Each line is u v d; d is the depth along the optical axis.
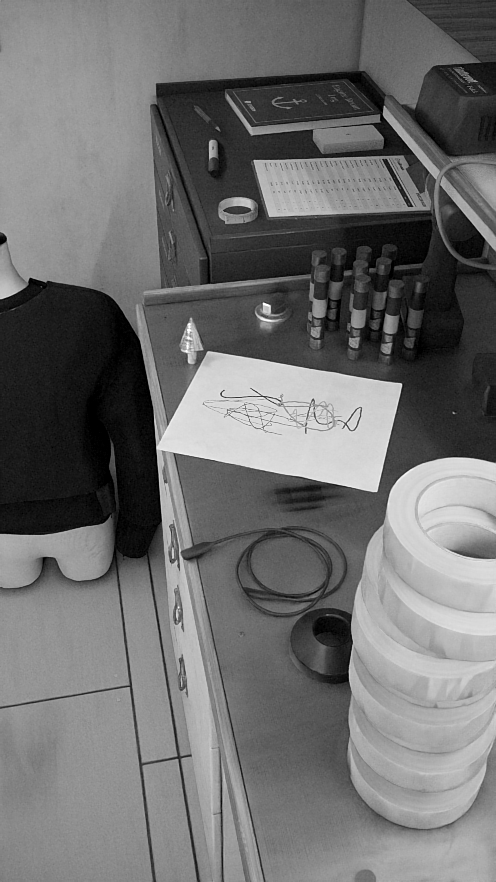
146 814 1.657
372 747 0.693
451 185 1.025
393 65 1.746
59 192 2.001
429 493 0.620
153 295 1.321
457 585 0.557
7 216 2.013
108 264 2.147
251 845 0.724
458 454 1.087
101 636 1.955
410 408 1.154
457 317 1.219
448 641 0.568
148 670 1.890
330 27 1.882
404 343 1.225
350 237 1.385
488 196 1.003
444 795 0.726
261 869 0.710
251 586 0.927
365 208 1.454
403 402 1.163
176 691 1.853
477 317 1.318
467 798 0.724
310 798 0.754
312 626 0.852
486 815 0.744
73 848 1.605
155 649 1.931
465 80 1.081
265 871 0.708
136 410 1.745
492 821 0.740
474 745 0.695
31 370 1.601
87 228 2.073
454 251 1.080
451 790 0.729
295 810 0.745
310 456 1.078
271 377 1.199
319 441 1.101
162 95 1.841
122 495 1.967
